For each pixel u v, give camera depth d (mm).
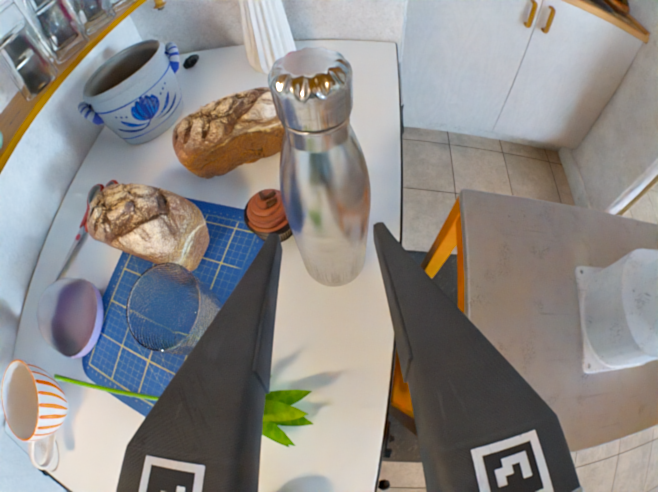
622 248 291
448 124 1405
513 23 757
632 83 686
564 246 304
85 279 383
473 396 66
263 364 91
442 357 78
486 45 877
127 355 327
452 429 60
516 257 306
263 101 359
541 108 1052
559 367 247
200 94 537
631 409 202
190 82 563
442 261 496
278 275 131
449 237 416
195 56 568
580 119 1018
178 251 309
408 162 1379
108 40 482
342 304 341
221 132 350
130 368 320
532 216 325
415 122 1441
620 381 222
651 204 1162
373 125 454
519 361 258
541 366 252
